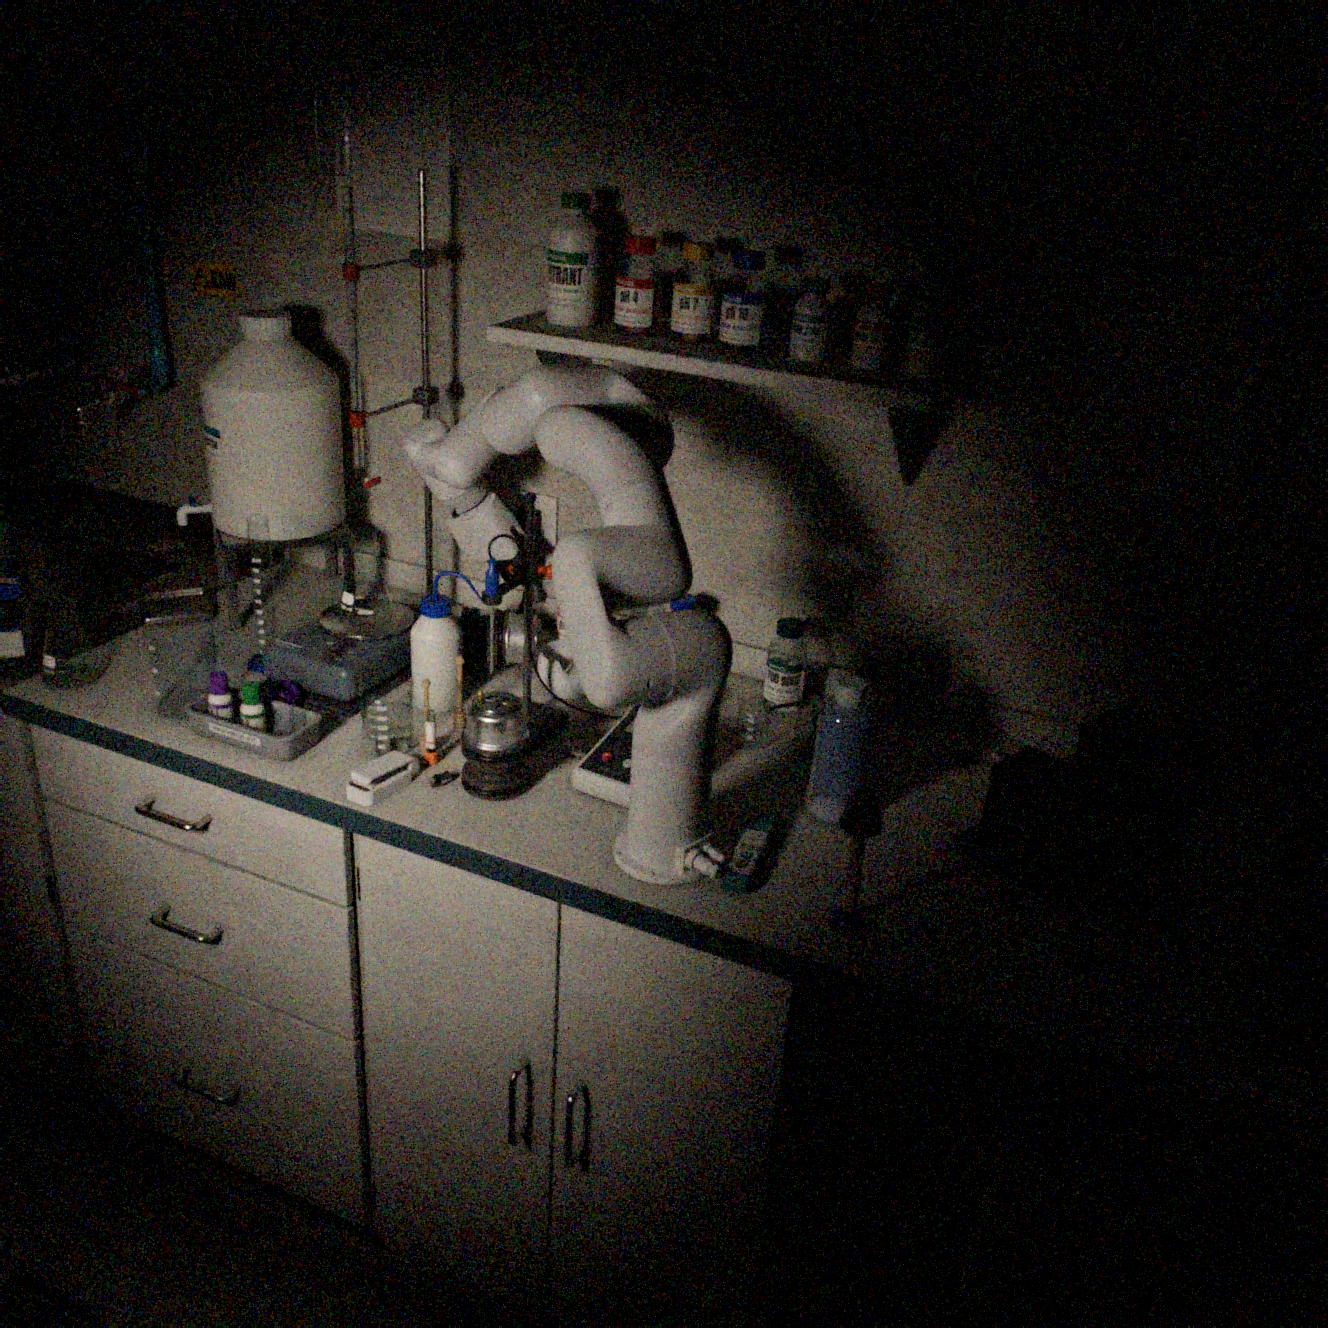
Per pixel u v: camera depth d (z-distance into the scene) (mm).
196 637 1980
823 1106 1795
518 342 1708
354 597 2068
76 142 2157
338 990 1748
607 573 1349
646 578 1373
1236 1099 1203
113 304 2256
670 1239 1648
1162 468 1609
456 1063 1699
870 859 1532
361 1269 1982
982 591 1772
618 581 1357
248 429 1897
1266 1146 1782
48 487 2485
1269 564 1599
